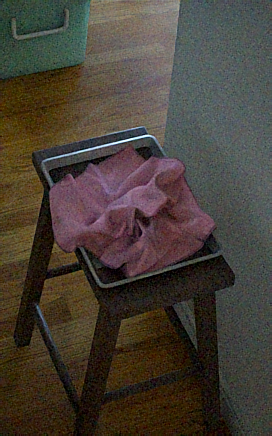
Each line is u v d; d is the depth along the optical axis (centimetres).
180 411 205.2
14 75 282.0
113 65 291.2
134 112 275.7
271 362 172.6
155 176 162.8
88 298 226.0
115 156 172.2
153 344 217.7
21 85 281.3
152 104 278.9
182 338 195.8
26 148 261.7
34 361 211.9
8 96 277.3
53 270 195.9
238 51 154.4
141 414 204.0
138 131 177.1
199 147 183.5
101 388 169.6
